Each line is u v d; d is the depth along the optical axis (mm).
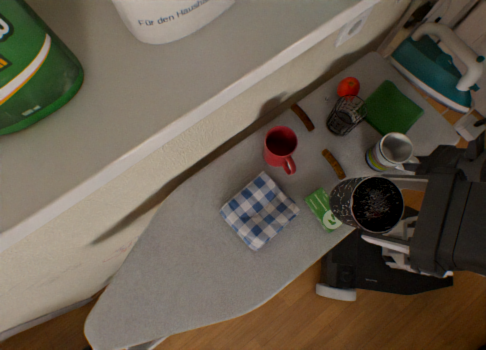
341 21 222
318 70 776
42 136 183
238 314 652
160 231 697
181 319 647
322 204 693
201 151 718
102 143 183
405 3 780
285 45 203
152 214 904
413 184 331
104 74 196
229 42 203
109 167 180
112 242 877
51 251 634
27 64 149
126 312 649
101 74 196
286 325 1443
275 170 740
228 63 199
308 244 693
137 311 650
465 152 533
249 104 664
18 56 144
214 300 658
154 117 188
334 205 381
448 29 704
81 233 658
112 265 1141
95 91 192
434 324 1453
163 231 697
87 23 206
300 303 1470
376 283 1339
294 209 681
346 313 1460
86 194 190
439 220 275
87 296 1348
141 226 938
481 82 1630
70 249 698
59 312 1199
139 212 803
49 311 1104
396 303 1475
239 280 670
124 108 189
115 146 182
